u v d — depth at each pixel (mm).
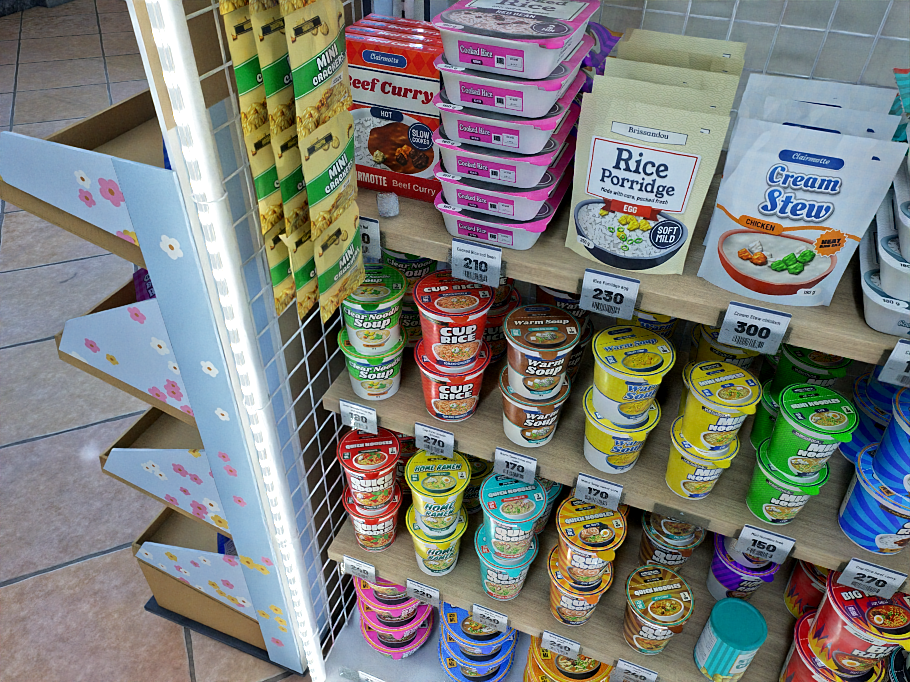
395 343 936
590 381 1022
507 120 652
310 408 1110
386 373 948
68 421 1990
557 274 726
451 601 1104
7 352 2203
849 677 898
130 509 1769
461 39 626
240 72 596
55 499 1788
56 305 2390
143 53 626
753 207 647
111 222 772
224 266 728
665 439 939
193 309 813
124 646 1505
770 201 638
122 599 1586
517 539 981
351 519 1113
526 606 1086
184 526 1436
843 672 894
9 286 2464
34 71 3997
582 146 682
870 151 592
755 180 636
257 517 1063
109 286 2480
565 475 895
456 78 650
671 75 715
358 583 1249
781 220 641
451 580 1116
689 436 814
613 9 955
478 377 910
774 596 1112
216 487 1053
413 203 821
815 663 910
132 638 1519
